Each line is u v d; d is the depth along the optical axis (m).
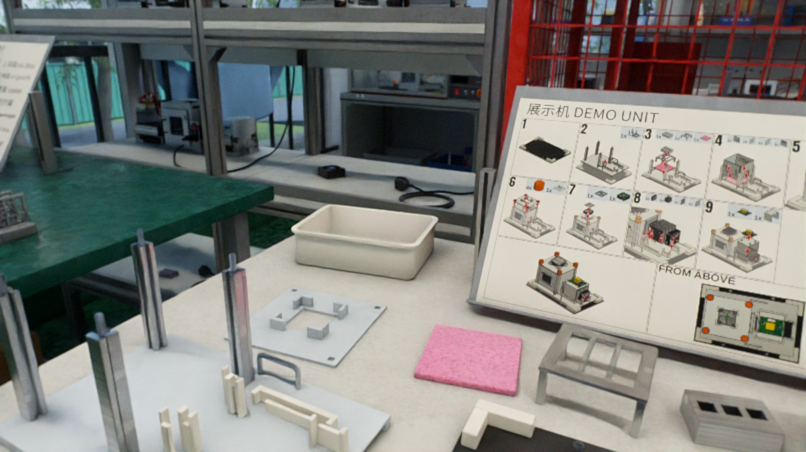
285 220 3.466
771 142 0.627
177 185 1.082
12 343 0.443
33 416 0.470
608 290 0.647
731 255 0.611
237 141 1.778
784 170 0.615
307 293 0.737
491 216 0.724
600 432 0.492
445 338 0.626
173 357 0.569
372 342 0.629
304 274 0.806
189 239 2.179
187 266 1.923
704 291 0.611
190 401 0.501
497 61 1.016
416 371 0.562
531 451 0.458
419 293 0.754
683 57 1.383
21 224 0.795
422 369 0.566
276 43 1.214
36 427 0.463
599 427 0.498
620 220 0.664
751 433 0.465
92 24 1.445
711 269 0.614
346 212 0.939
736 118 0.648
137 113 1.939
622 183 0.675
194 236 2.213
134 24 1.381
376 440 0.475
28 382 0.466
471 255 0.894
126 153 1.778
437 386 0.551
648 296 0.630
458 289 0.770
